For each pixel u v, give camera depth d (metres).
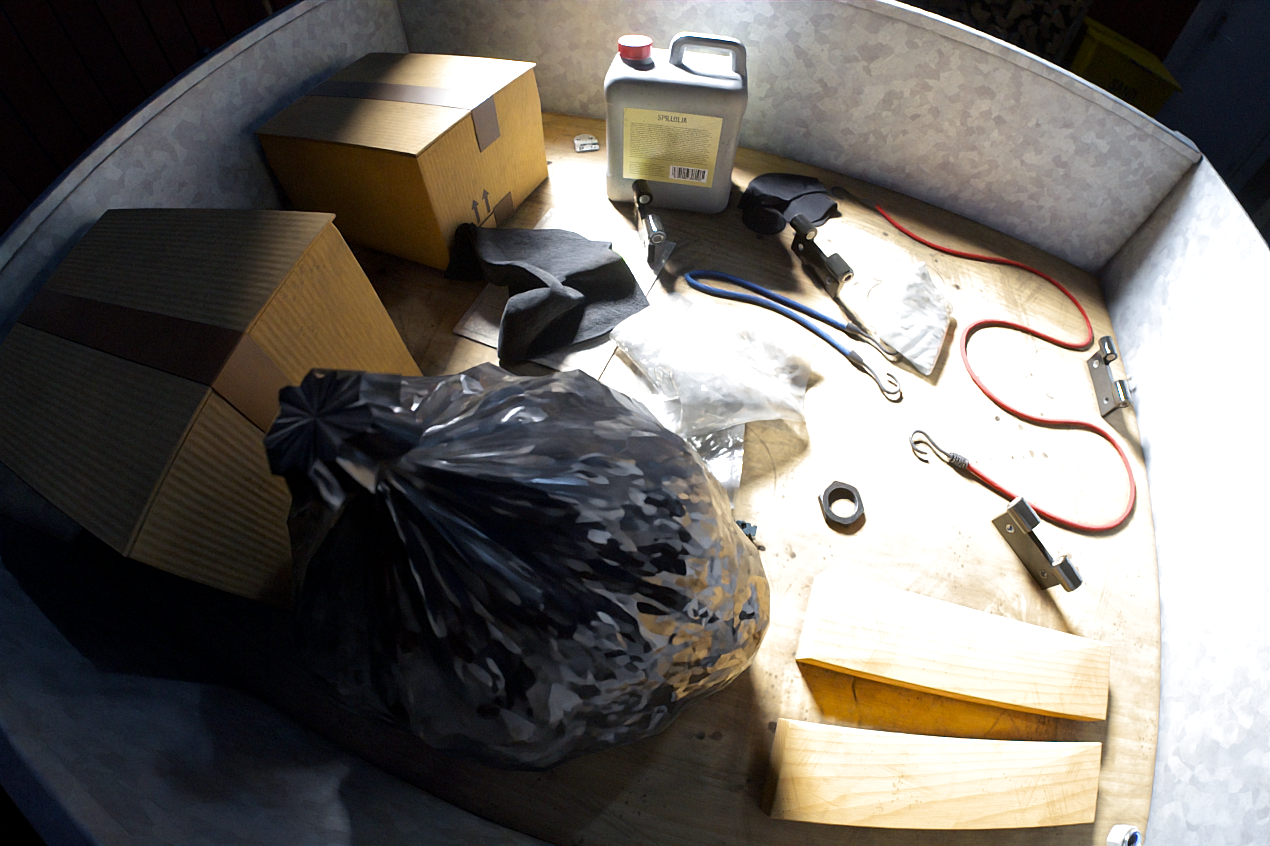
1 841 0.186
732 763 0.404
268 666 0.419
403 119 0.526
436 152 0.514
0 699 0.124
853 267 0.695
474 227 0.604
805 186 0.763
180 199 0.503
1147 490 0.537
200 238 0.343
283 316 0.329
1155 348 0.574
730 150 0.631
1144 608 0.458
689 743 0.412
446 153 0.531
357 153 0.515
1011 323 0.655
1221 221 0.435
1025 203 0.707
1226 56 1.490
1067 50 1.972
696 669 0.270
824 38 0.614
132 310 0.305
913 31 0.553
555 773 0.396
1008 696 0.390
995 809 0.339
